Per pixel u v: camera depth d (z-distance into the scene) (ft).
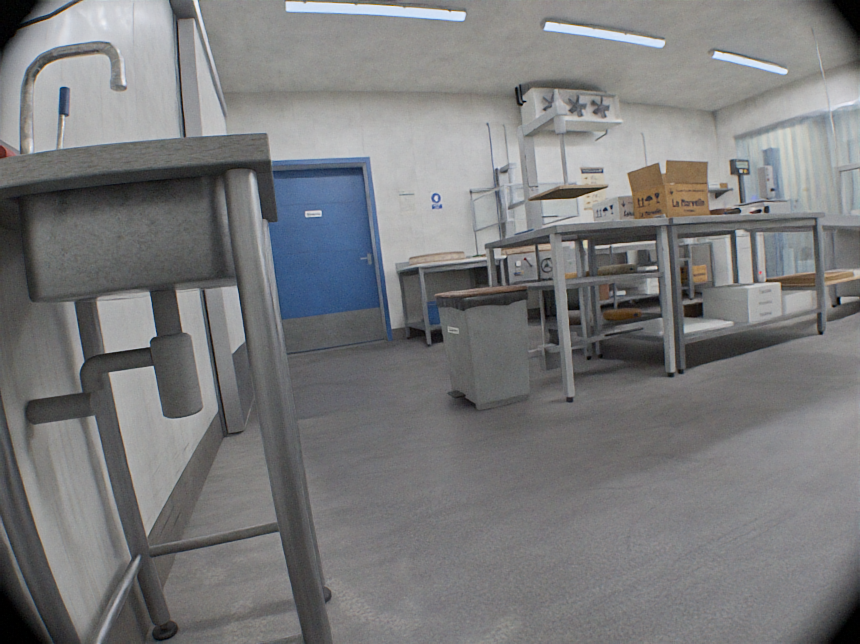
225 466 5.964
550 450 5.363
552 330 11.825
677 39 14.281
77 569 2.099
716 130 22.544
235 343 8.120
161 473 3.877
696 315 10.245
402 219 17.363
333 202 17.157
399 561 3.503
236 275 1.727
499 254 18.796
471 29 12.980
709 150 22.505
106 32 3.507
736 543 3.090
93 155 1.444
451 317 7.638
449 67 15.447
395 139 17.099
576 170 19.810
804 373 6.880
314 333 17.202
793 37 13.742
